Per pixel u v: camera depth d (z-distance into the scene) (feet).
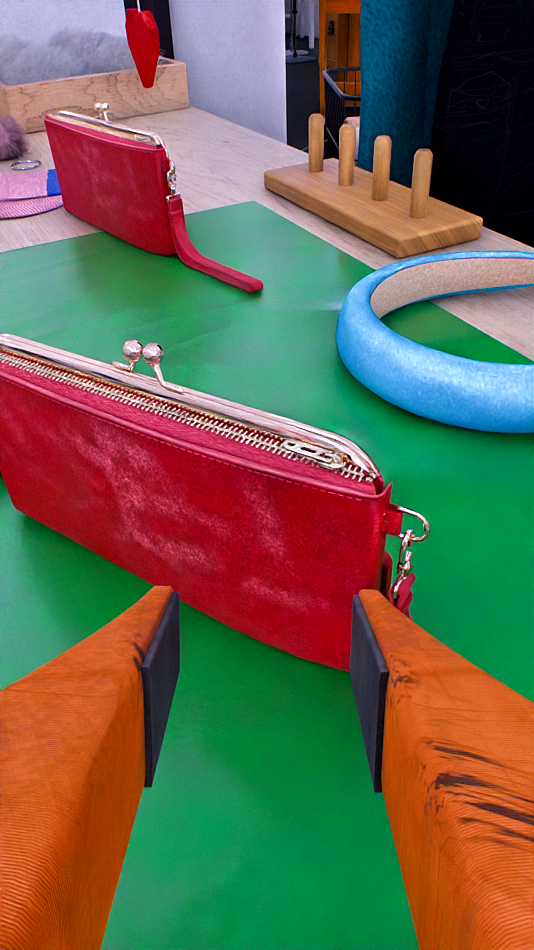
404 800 0.272
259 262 1.499
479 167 1.913
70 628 0.734
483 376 0.931
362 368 1.040
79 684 0.293
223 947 0.496
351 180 1.745
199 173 2.074
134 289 1.416
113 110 2.705
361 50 2.025
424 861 0.237
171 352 1.199
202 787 0.591
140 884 0.532
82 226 1.745
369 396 1.062
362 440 0.974
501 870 0.189
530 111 1.925
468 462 0.924
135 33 2.308
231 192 1.911
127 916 0.515
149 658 0.328
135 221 1.545
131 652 0.327
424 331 1.219
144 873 0.539
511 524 0.828
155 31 2.215
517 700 0.283
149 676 0.320
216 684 0.672
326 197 1.683
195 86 4.162
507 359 1.131
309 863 0.539
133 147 1.440
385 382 1.004
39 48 2.858
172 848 0.553
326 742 0.619
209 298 1.366
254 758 0.610
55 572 0.799
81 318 1.321
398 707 0.292
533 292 1.331
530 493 0.870
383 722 0.322
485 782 0.227
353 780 0.590
